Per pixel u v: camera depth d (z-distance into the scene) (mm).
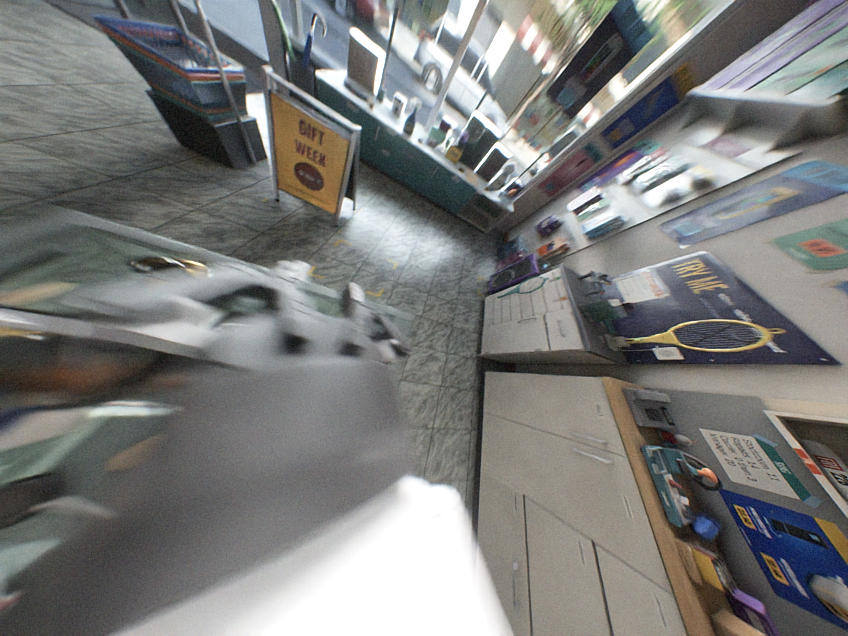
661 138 1600
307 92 1777
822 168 844
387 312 369
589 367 1205
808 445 513
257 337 70
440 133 1926
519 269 1760
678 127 1521
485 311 1833
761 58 1091
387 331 140
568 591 632
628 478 646
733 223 989
